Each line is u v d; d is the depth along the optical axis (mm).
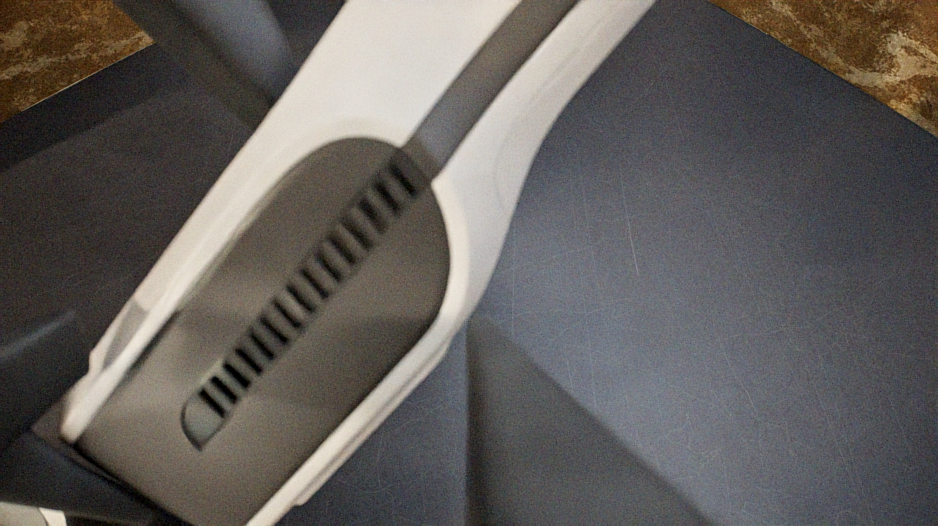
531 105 109
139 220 471
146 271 446
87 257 450
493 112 106
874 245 488
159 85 557
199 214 105
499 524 51
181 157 509
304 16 621
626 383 413
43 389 92
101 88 553
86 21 528
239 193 99
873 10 546
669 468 382
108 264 447
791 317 447
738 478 379
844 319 447
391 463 377
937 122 559
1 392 82
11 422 84
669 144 540
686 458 386
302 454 116
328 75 100
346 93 98
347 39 101
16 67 506
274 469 117
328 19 620
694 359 425
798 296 457
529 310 442
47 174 493
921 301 459
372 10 101
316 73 102
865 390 416
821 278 467
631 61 602
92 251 453
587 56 110
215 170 502
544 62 107
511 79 106
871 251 484
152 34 150
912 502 372
